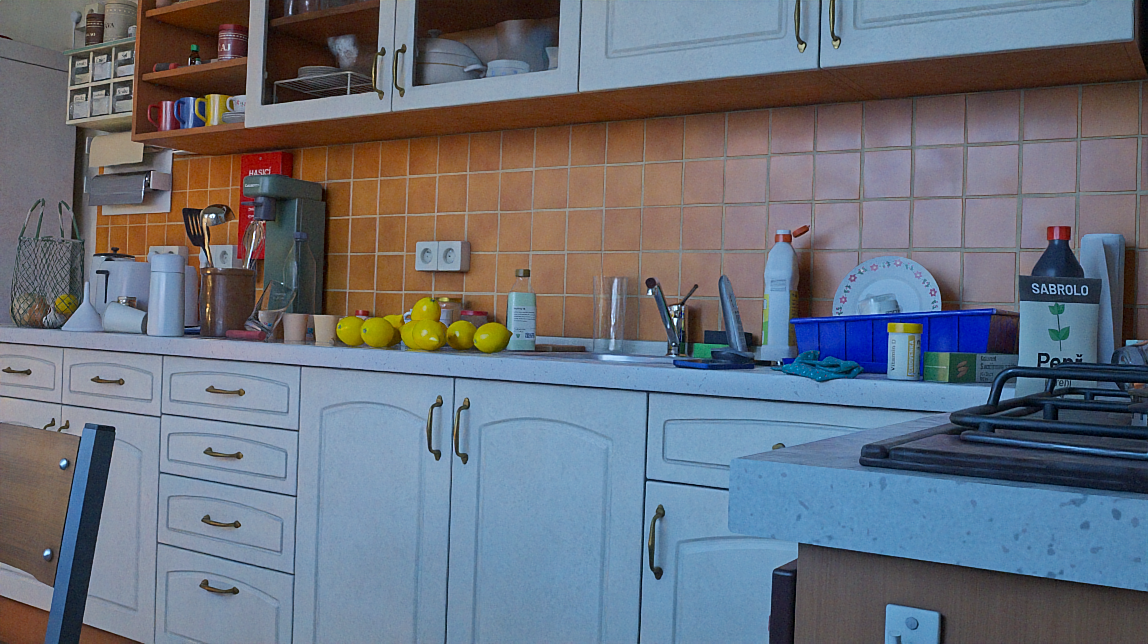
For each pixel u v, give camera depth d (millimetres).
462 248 2619
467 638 1901
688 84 2033
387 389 2018
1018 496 465
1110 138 1867
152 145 3231
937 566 497
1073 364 875
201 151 3107
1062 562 454
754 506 532
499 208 2599
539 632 1817
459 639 1911
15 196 3302
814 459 544
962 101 2008
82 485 913
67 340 2565
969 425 589
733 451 1630
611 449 1753
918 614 498
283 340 2415
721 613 1634
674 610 1680
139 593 2421
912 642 499
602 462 1757
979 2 1705
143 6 2951
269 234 2851
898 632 475
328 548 2094
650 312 2365
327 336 2424
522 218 2560
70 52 3319
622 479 1735
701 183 2304
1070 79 1864
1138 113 1843
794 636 535
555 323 2501
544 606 1813
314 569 2114
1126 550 440
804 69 1869
